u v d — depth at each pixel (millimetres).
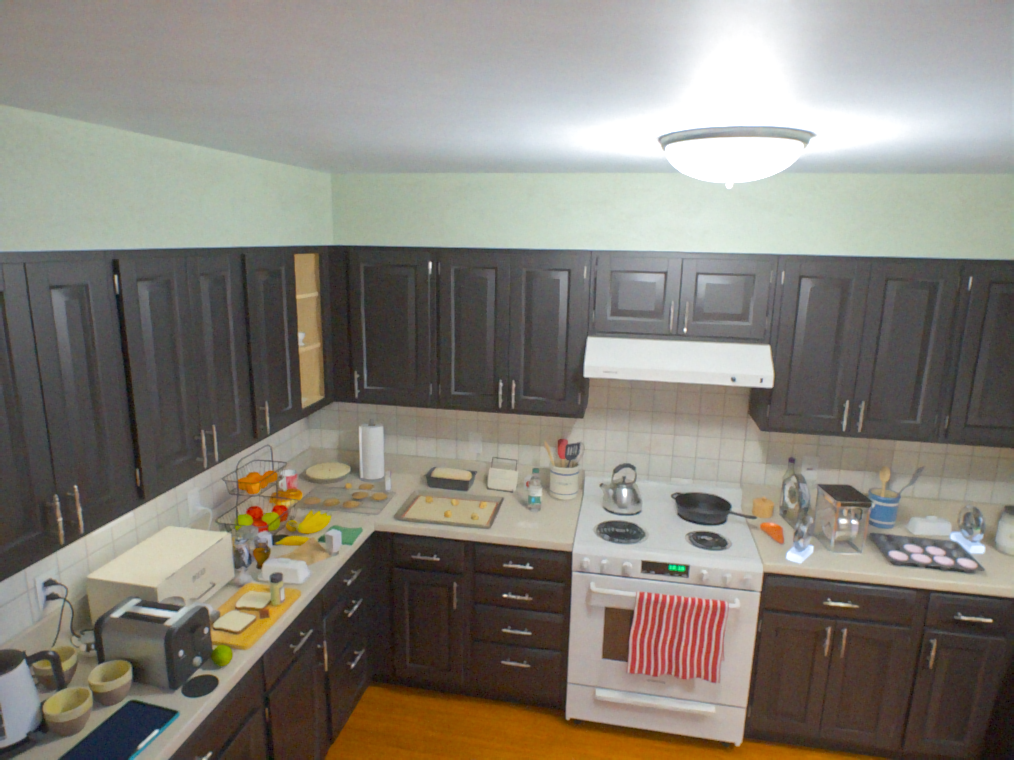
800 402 2745
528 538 2790
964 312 2565
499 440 3393
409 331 3025
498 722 2976
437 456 3482
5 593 1846
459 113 1427
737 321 2733
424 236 2879
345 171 2784
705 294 2729
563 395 2949
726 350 2724
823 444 3074
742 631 2651
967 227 2455
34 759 1568
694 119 1447
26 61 1028
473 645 2993
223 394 2281
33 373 1537
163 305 1960
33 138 1462
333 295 3080
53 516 1615
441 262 2922
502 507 3103
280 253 2592
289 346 2704
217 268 2203
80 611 2092
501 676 2975
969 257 2475
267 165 2403
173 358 2020
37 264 1530
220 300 2233
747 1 726
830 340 2670
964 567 2523
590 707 2870
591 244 2744
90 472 1724
